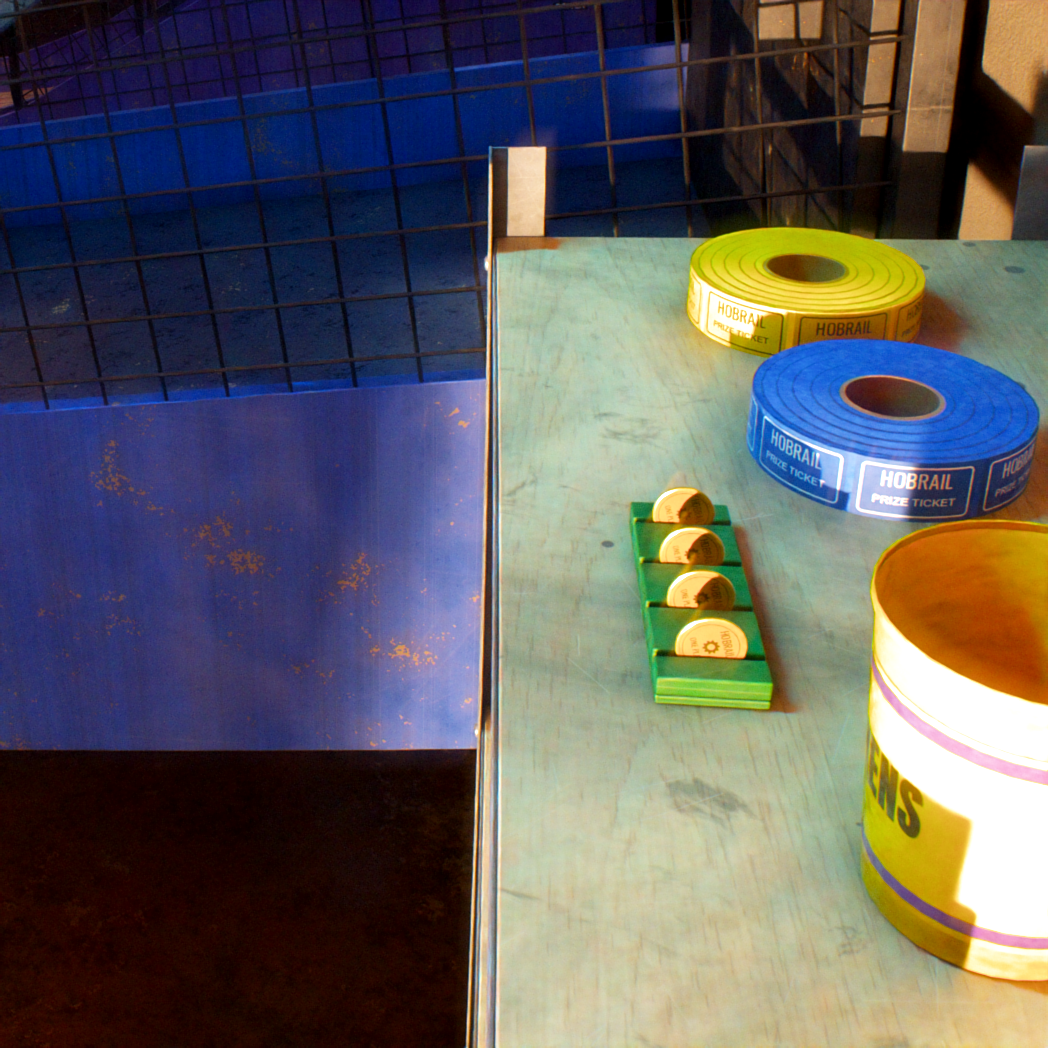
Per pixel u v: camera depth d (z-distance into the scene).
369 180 1.964
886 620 0.382
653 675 0.517
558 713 0.514
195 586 1.224
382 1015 1.806
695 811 0.463
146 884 2.052
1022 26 1.003
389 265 1.709
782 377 0.665
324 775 2.224
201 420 1.158
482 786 1.001
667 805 0.467
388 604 1.185
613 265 0.872
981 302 0.779
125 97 2.839
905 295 0.732
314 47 2.709
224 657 1.247
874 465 0.595
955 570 0.422
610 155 0.995
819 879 0.431
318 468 1.150
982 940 0.385
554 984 0.407
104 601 1.253
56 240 2.034
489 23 2.613
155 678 1.274
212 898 2.017
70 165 2.062
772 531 0.603
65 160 2.060
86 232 2.039
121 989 1.885
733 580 0.555
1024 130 1.000
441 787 2.173
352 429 1.129
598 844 0.455
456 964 1.868
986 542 0.419
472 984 1.198
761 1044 0.381
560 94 1.855
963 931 0.388
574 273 0.866
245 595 1.215
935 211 0.941
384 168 1.035
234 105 1.968
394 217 1.851
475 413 1.098
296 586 1.200
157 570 1.227
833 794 0.462
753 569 0.580
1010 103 1.028
